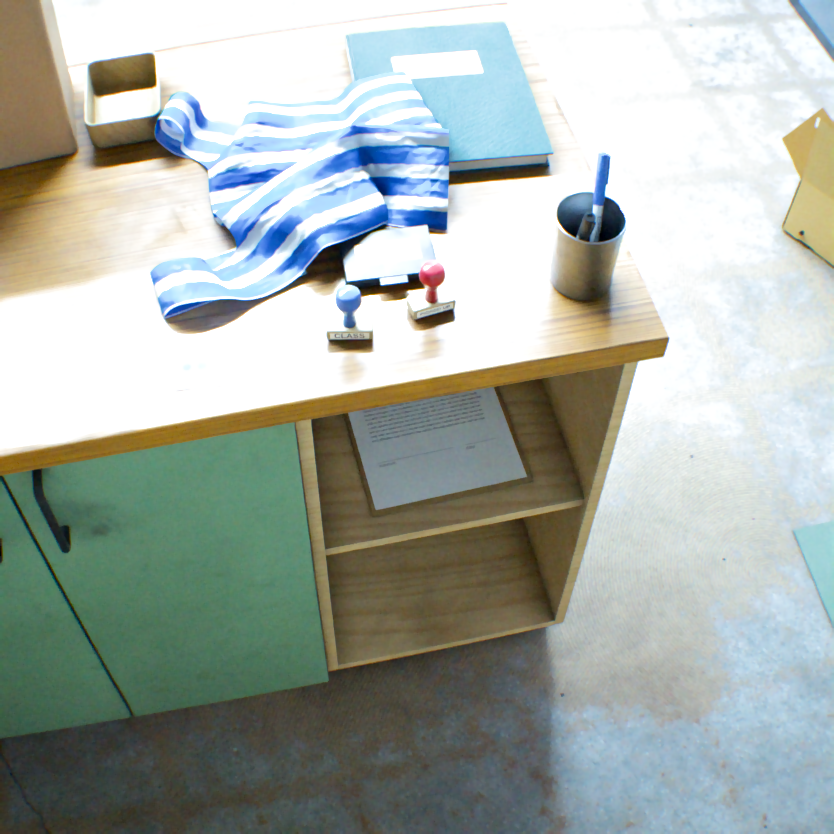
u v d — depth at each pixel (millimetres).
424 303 1207
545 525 1850
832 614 2025
